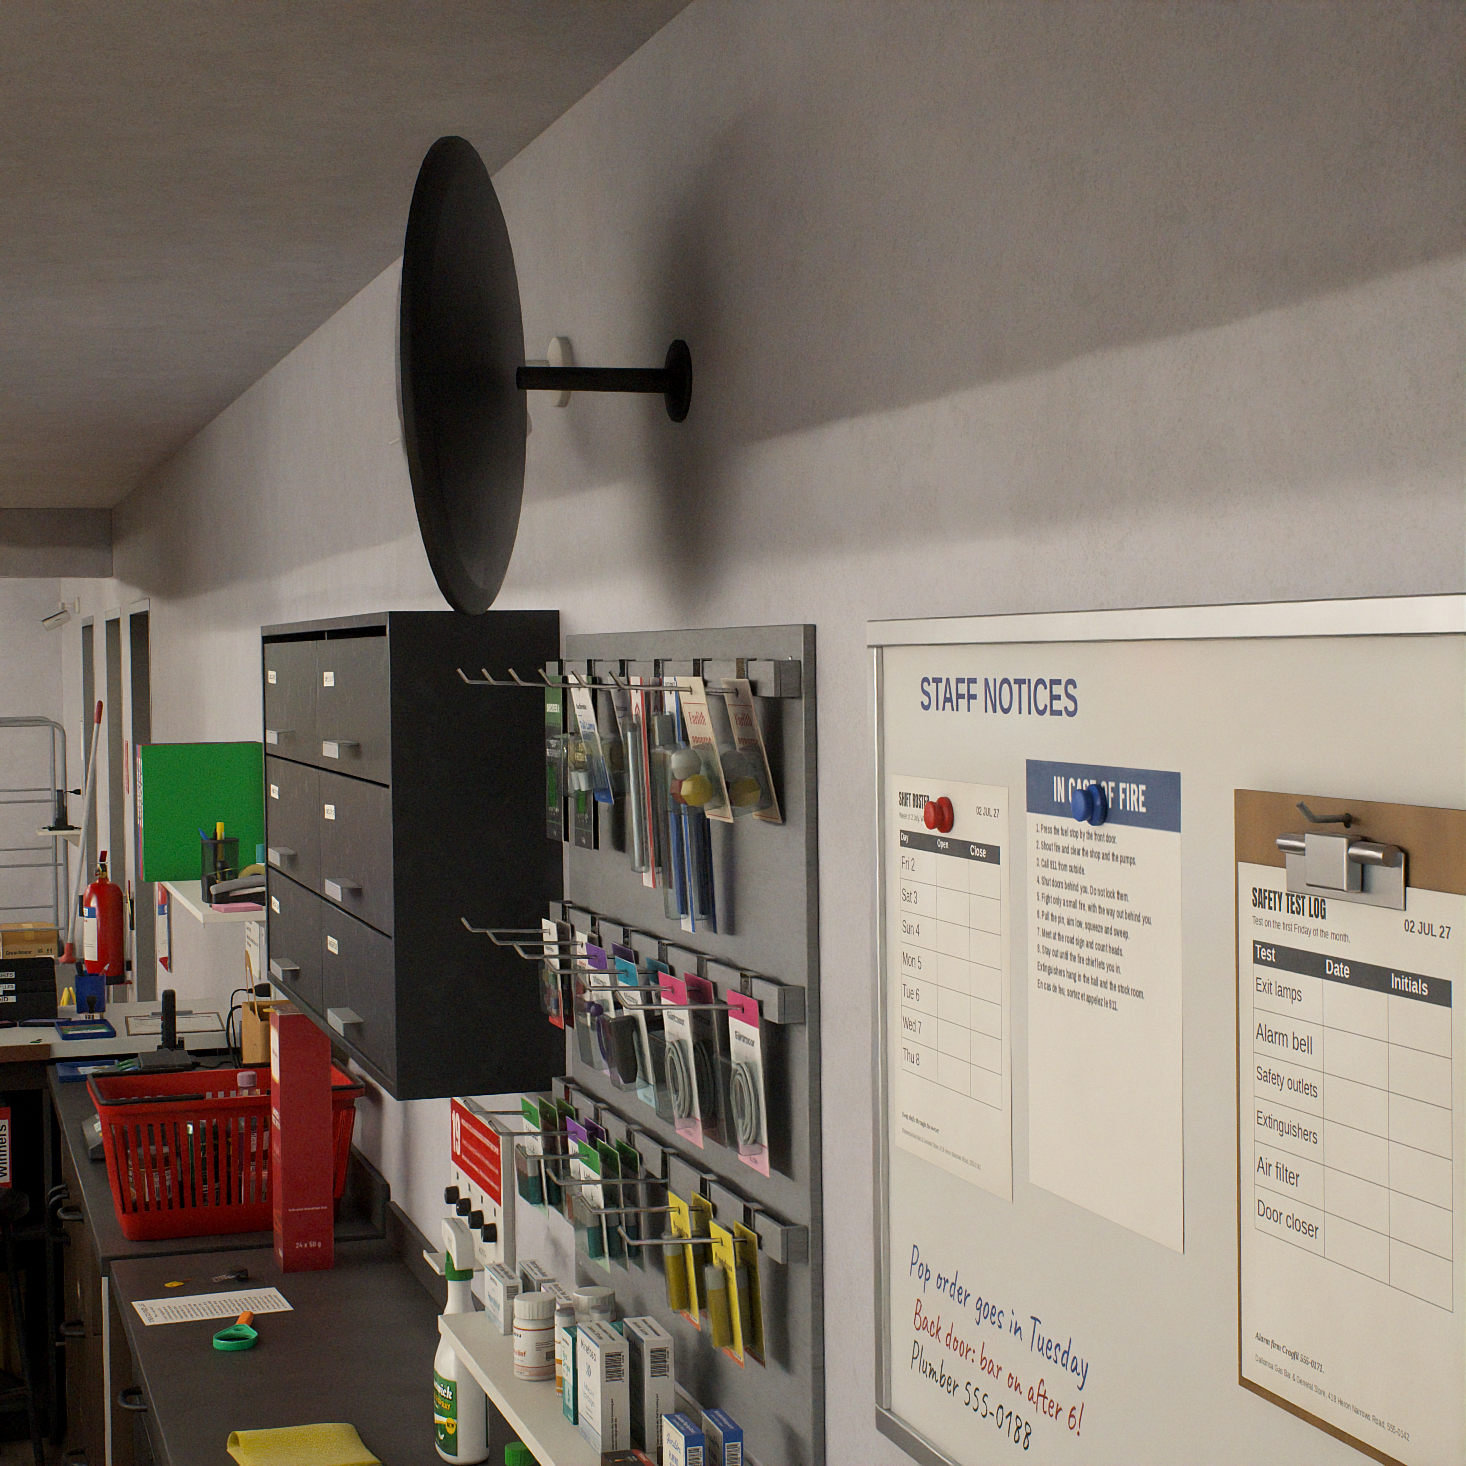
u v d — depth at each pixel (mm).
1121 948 1539
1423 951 1201
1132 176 1531
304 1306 3681
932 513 1847
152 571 8340
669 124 2475
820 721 2090
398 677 2895
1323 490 1329
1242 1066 1370
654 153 2527
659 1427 2349
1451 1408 1186
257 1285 3809
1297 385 1352
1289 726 1344
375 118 2892
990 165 1734
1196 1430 1460
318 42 2532
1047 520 1658
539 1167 2771
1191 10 1456
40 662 14216
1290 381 1359
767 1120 2208
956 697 1779
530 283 3056
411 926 2906
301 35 2503
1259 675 1373
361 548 4293
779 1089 2174
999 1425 1733
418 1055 2912
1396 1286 1229
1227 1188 1419
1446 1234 1187
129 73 2655
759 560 2235
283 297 4308
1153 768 1495
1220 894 1420
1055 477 1644
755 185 2223
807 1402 2121
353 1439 3007
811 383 2094
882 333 1936
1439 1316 1194
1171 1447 1491
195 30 2478
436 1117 3750
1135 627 1500
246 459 5816
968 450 1781
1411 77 1242
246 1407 3187
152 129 2936
